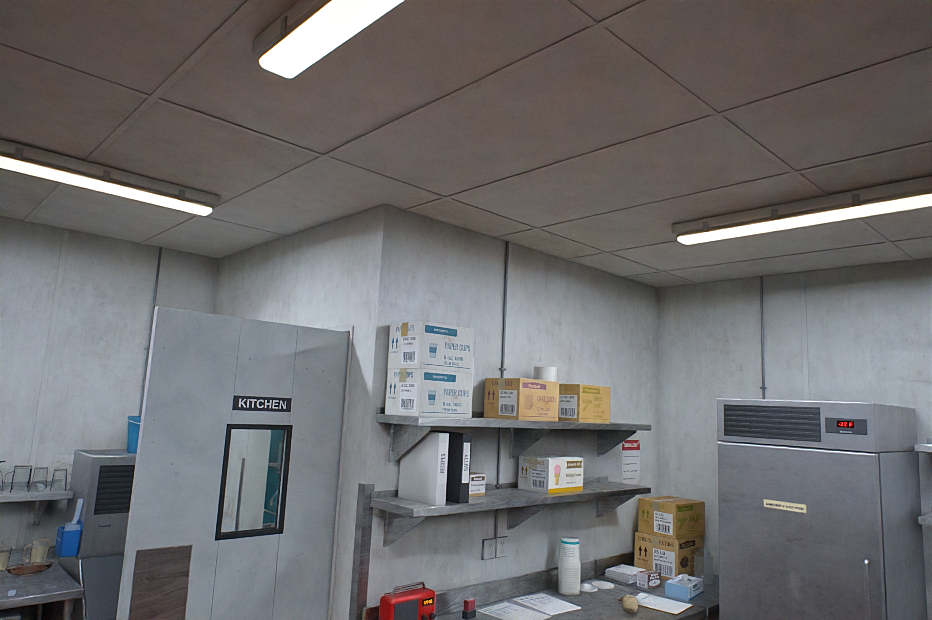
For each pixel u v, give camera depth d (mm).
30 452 3495
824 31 1477
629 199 2700
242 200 2983
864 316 3564
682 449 4235
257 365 2670
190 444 2460
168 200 2772
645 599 3322
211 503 2497
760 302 3980
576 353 3828
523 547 3383
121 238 3859
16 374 3479
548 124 2030
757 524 3114
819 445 2966
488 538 3214
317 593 2777
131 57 1749
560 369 3712
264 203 3013
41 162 2472
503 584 3212
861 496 2813
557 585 3493
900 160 2170
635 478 4152
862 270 3603
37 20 1594
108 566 3276
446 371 2753
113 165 2603
